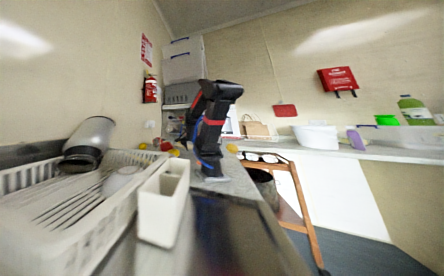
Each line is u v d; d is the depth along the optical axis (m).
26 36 0.358
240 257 0.151
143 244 0.168
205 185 0.316
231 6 1.420
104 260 0.149
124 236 0.180
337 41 1.168
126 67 0.776
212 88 0.295
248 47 1.494
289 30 1.357
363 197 0.897
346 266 0.680
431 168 0.620
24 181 0.271
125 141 0.690
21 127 0.328
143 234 0.173
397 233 0.775
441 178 0.595
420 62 0.939
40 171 0.300
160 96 1.232
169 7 1.429
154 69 1.172
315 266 0.681
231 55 1.556
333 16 1.226
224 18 1.585
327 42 1.197
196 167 0.441
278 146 0.803
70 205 0.230
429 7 0.986
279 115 1.185
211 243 0.169
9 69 0.320
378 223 0.846
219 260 0.148
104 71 0.609
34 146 0.338
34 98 0.358
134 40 0.901
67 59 0.455
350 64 1.093
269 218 0.207
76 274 0.119
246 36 1.537
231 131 1.108
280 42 1.364
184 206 0.243
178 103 1.131
